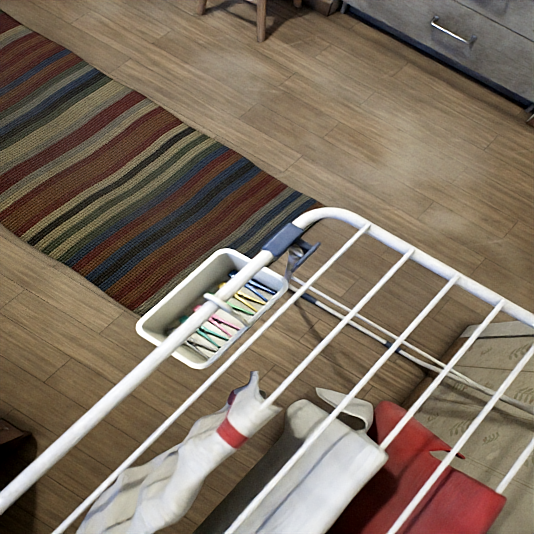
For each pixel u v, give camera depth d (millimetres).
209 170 1475
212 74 1589
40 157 1437
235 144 1519
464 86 1674
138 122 1500
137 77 1558
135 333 1315
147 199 1429
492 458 829
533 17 1324
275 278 577
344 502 408
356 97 1616
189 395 1280
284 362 1330
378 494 572
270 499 489
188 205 1437
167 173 1461
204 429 491
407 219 1498
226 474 1232
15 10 1589
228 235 1420
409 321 1400
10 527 1151
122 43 1591
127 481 558
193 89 1564
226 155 1494
